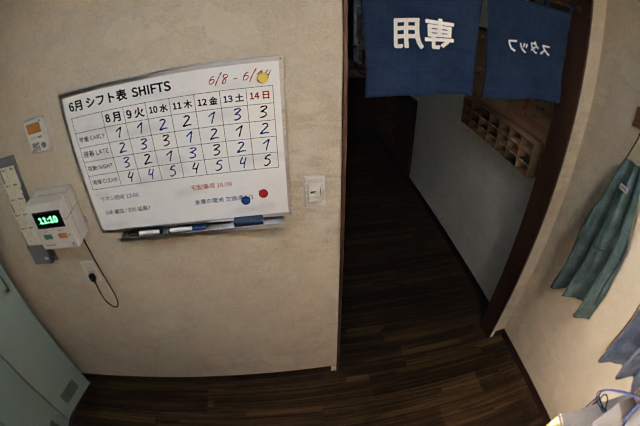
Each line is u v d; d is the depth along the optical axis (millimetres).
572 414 829
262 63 922
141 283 1335
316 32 906
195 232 1160
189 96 939
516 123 1714
